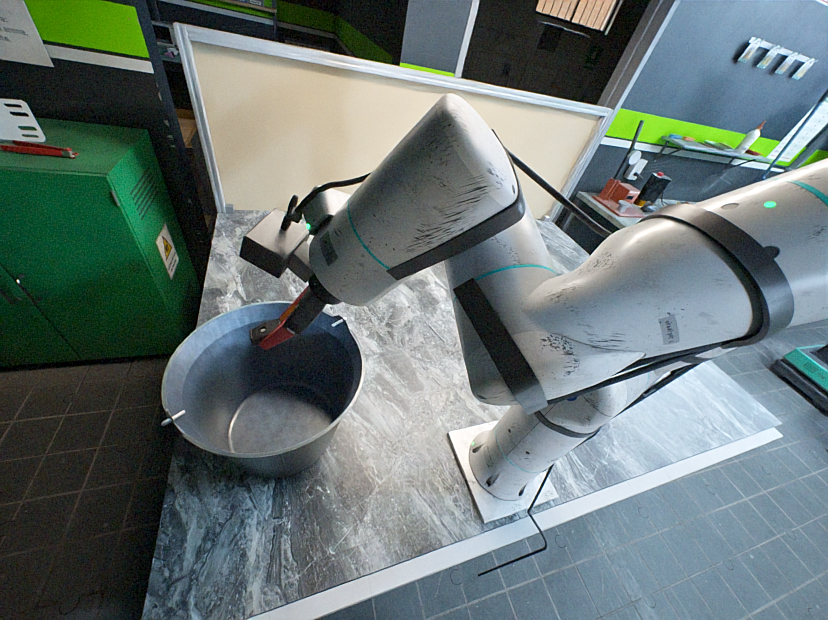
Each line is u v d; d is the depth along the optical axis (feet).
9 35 3.374
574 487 2.446
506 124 4.552
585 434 1.612
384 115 4.008
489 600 3.862
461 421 2.665
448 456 2.431
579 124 4.890
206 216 7.181
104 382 4.839
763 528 5.179
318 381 2.532
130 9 3.470
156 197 4.382
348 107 3.832
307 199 1.005
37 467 3.947
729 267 0.643
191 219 5.197
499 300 0.824
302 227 1.184
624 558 4.474
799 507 5.580
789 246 0.612
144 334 4.760
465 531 2.094
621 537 4.665
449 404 2.761
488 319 0.810
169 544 1.773
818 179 0.633
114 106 3.992
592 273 0.758
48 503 3.727
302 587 1.751
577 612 3.941
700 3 4.852
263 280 3.421
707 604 4.270
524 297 0.807
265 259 1.071
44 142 3.479
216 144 3.707
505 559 4.195
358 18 6.817
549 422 1.648
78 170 3.216
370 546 1.940
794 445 6.593
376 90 3.792
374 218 0.850
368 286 1.003
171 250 4.799
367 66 3.540
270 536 1.883
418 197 0.769
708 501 5.333
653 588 4.280
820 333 10.235
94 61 3.676
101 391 4.737
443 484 2.278
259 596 1.694
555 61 14.467
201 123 3.468
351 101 3.797
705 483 5.565
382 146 4.267
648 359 0.859
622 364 0.763
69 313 4.211
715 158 7.147
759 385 7.771
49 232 3.474
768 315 0.637
